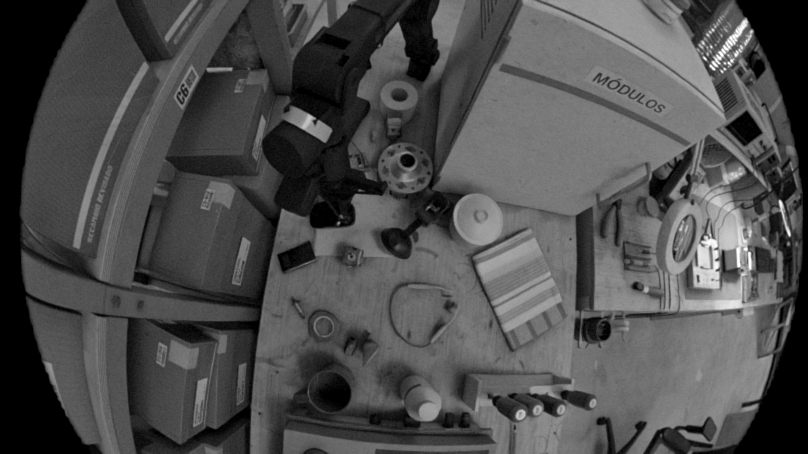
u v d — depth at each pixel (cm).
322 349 60.8
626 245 70.5
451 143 55.1
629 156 45.3
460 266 69.2
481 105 41.4
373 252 67.3
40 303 9.7
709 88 28.8
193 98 54.5
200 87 55.4
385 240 62.6
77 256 18.6
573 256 73.6
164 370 36.5
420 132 76.7
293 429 44.5
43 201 10.3
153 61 25.1
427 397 48.0
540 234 73.9
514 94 38.1
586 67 30.5
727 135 55.0
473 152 53.8
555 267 72.2
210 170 58.5
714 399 148.6
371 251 67.4
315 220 65.4
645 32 28.0
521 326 65.9
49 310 11.3
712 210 82.0
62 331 13.0
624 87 31.5
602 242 70.3
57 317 12.6
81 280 15.8
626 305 66.8
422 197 72.2
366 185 45.0
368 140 74.3
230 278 55.2
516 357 65.3
